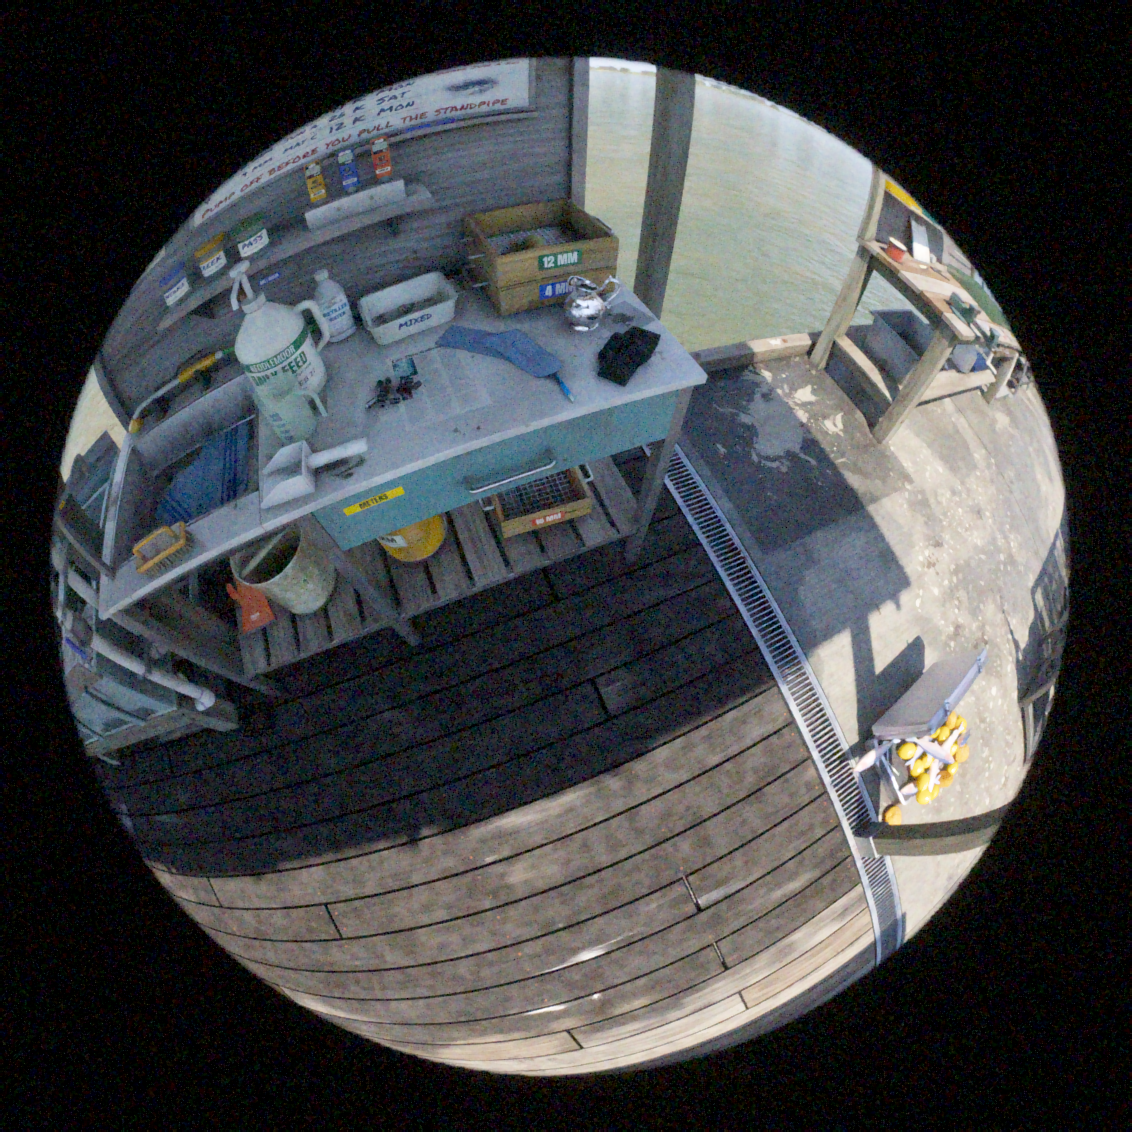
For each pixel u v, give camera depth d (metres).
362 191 0.670
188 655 1.003
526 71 0.543
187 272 0.656
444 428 0.831
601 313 0.915
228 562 1.703
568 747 1.447
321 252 0.852
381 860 1.268
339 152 0.559
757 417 2.036
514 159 0.827
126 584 0.691
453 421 0.838
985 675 1.496
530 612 1.640
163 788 1.269
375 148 0.592
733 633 1.607
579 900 1.234
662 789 1.388
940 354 1.396
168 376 0.872
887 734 1.269
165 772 1.302
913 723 1.138
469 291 1.024
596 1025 1.002
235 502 0.768
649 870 1.275
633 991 1.074
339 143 0.588
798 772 1.394
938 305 1.260
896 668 1.537
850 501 1.855
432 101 0.575
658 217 1.181
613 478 1.546
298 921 1.126
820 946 1.084
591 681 1.598
